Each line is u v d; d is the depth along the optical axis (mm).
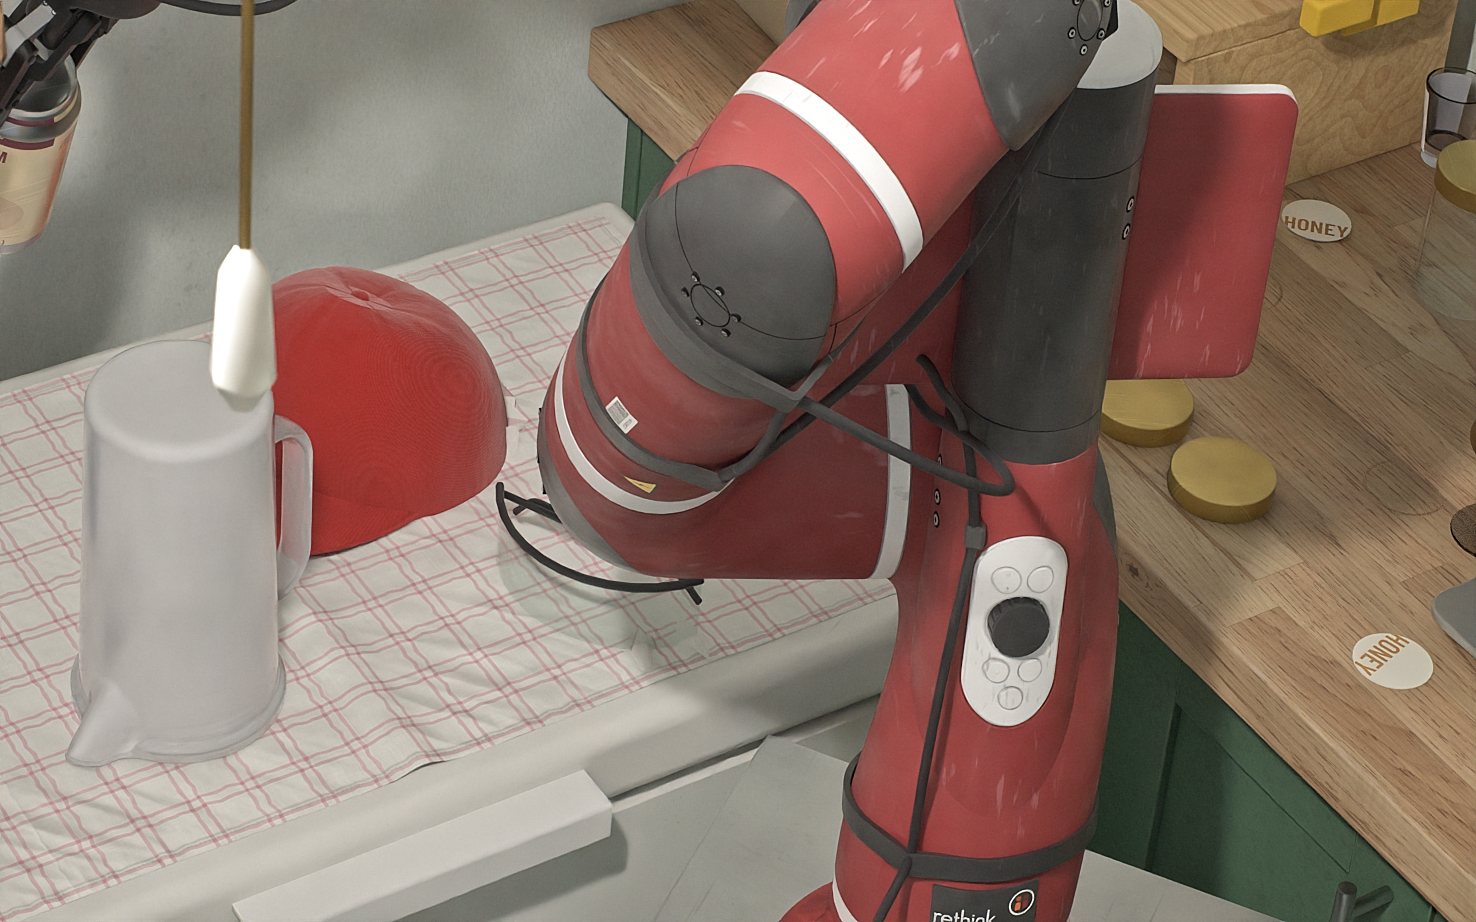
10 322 2708
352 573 2445
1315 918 2452
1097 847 2631
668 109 2792
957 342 1980
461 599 2435
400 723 2332
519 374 2623
